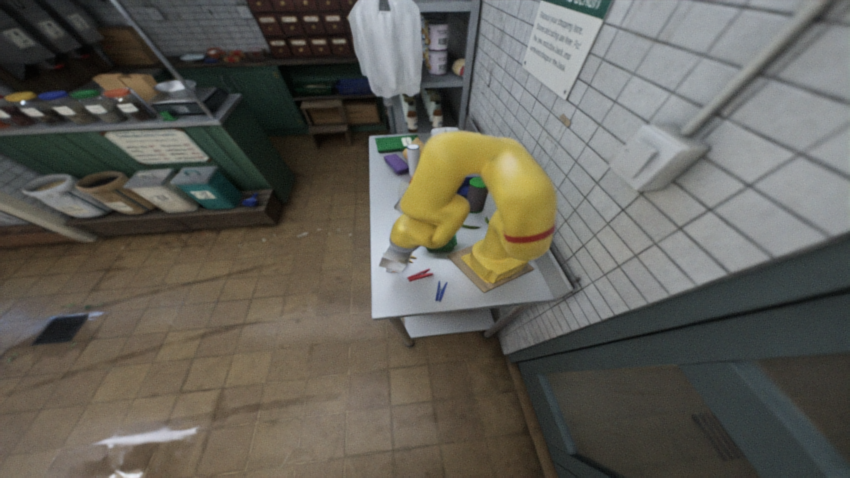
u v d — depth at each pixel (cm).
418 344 141.8
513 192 33.4
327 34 222.1
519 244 44.1
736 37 29.2
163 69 227.3
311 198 223.8
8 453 111.6
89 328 148.0
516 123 84.5
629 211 46.7
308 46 228.0
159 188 160.8
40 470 108.0
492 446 112.9
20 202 158.1
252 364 135.2
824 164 24.5
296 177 244.1
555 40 58.7
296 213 211.3
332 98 265.5
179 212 182.2
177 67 224.7
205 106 143.1
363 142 287.2
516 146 37.6
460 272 76.9
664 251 41.3
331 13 209.9
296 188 233.0
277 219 204.6
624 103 44.4
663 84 37.7
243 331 146.7
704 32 32.0
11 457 110.7
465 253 80.5
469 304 70.1
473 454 111.1
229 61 227.7
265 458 110.4
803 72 24.9
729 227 32.5
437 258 80.4
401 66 108.4
